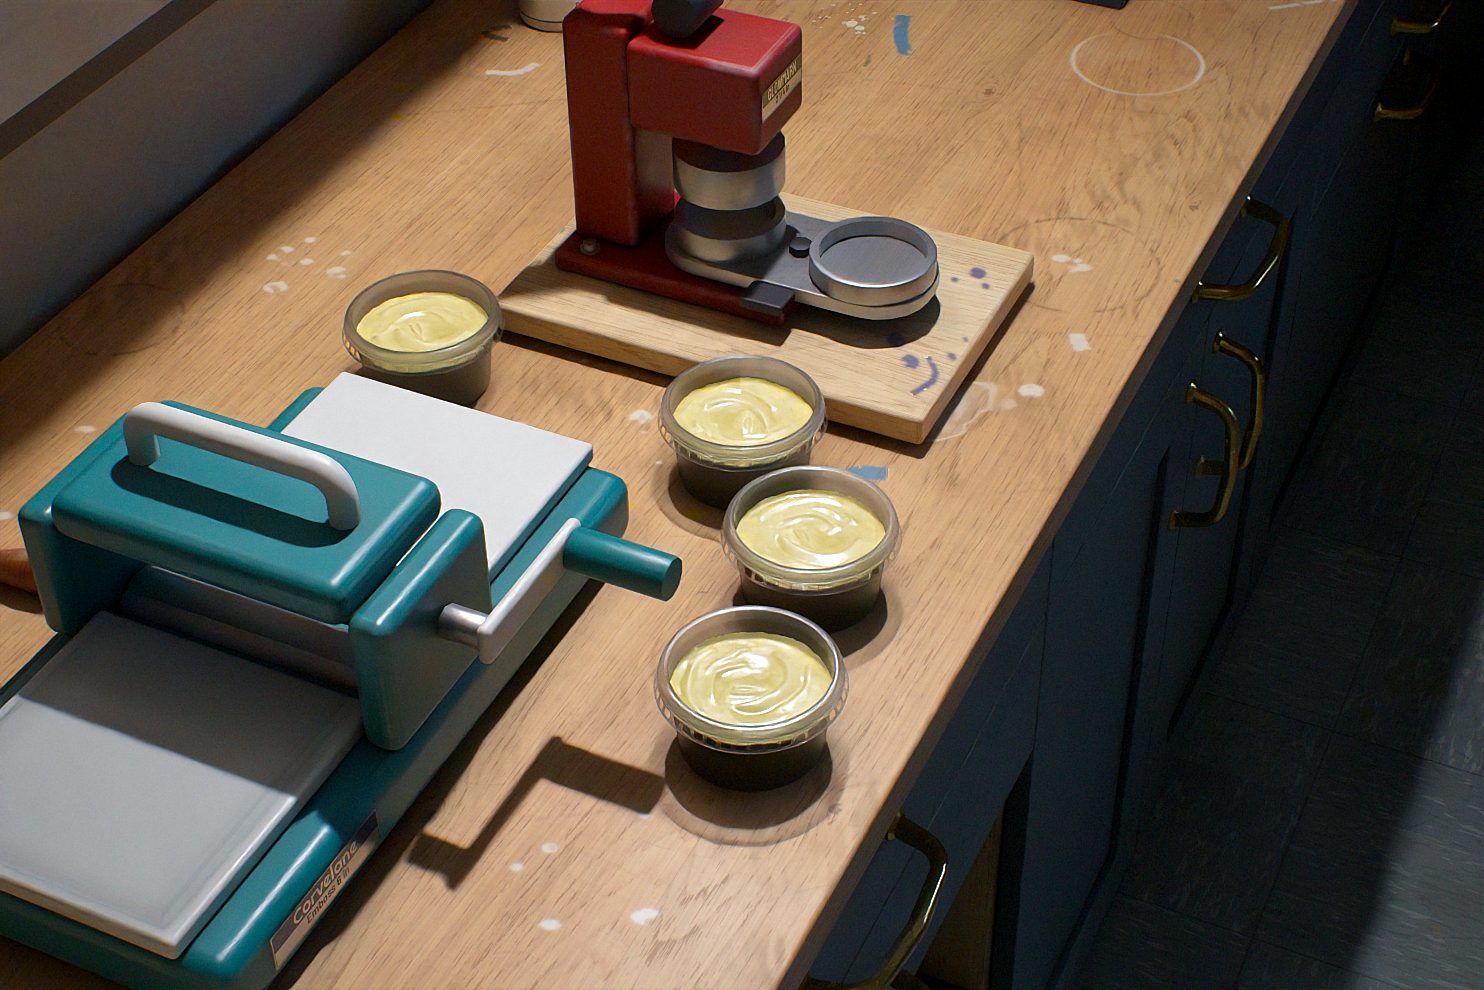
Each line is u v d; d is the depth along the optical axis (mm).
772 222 1477
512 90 1750
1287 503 2526
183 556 1124
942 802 1406
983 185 1638
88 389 1467
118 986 1102
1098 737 1885
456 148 1686
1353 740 2430
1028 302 1526
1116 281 1544
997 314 1481
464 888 1145
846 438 1418
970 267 1514
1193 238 1582
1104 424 1434
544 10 1805
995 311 1478
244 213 1623
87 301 1542
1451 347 2963
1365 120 2283
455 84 1758
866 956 1333
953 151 1674
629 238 1501
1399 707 2467
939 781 1383
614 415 1439
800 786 1195
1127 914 2254
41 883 1071
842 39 1804
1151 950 2220
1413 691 2485
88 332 1515
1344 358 2678
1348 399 2882
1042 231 1591
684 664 1210
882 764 1206
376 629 1096
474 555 1158
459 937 1121
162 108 1603
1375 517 2708
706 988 1096
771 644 1221
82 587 1201
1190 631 2186
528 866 1156
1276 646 2542
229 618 1211
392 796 1147
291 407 1369
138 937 1049
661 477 1391
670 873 1151
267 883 1084
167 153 1622
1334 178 2197
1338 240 2394
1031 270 1530
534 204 1627
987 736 1469
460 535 1147
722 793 1192
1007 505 1366
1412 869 2294
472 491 1286
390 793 1144
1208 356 1832
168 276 1564
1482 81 3235
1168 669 2073
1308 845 2319
